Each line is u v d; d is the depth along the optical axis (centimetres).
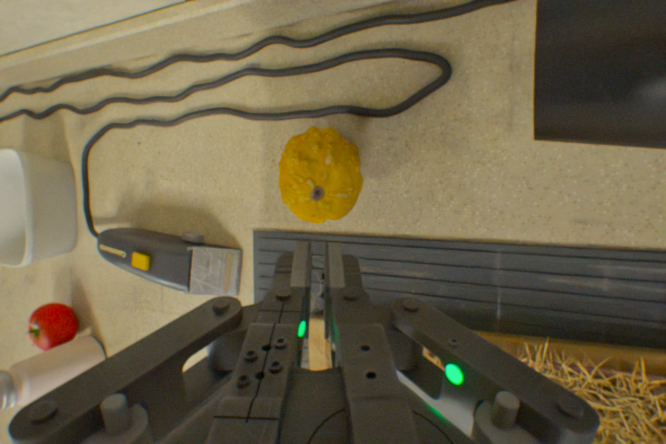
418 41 29.9
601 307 25.5
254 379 8.8
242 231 38.5
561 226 26.5
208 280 37.9
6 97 55.5
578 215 26.0
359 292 13.1
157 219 43.7
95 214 48.6
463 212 29.2
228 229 39.3
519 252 27.4
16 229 51.5
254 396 8.4
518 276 27.4
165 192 42.9
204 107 39.7
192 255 37.2
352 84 32.5
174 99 40.6
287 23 34.9
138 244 39.2
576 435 8.5
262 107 36.6
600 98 11.9
